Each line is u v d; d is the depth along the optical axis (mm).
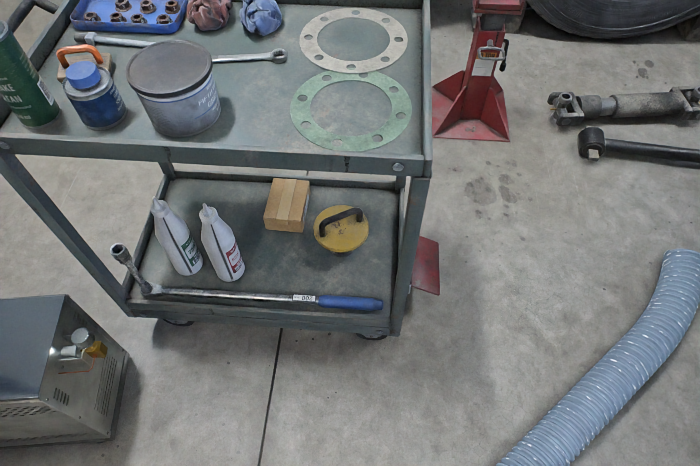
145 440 1319
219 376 1414
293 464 1284
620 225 1696
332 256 1402
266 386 1397
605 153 1882
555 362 1430
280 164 796
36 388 992
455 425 1335
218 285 1353
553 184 1799
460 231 1687
